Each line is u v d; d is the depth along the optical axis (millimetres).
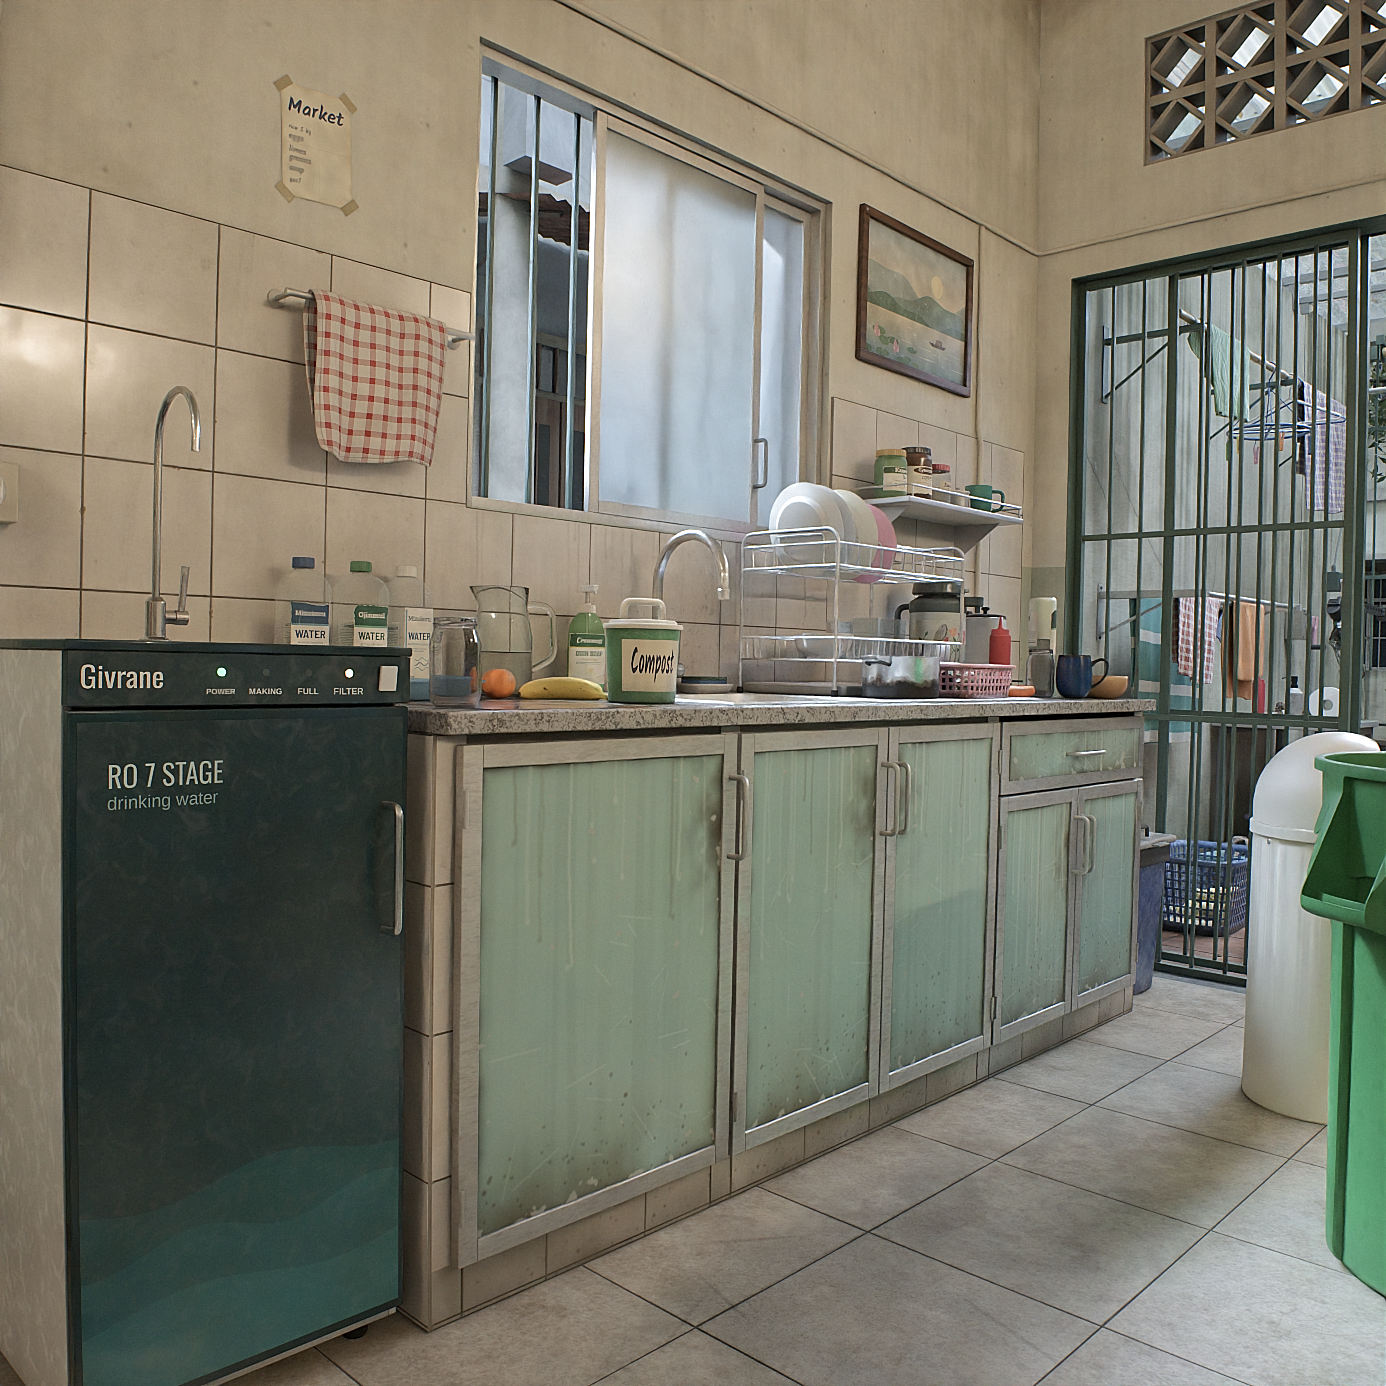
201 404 1875
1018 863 2662
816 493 2615
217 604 1906
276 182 1960
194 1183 1350
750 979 2010
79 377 1740
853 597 3135
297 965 1438
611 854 1773
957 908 2481
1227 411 4163
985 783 2546
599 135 2500
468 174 2235
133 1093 1298
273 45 1945
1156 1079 2640
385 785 1519
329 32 2017
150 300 1811
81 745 1250
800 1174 2117
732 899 1964
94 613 1768
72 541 1742
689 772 1888
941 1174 2125
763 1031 2039
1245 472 5220
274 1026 1418
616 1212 1823
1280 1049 2429
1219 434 4985
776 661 2917
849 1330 1611
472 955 1590
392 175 2118
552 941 1696
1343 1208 1780
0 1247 1429
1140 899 3297
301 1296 1450
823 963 2155
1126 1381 1495
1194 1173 2138
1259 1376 1504
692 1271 1765
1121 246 3620
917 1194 2042
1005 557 3699
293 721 1425
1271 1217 1960
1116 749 2997
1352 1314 1653
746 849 1926
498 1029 1631
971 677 2588
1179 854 4519
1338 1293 1712
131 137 1787
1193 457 4786
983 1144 2265
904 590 3305
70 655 1239
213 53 1873
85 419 1749
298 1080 1442
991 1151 2232
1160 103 3540
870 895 2254
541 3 2344
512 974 1646
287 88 1965
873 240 3156
